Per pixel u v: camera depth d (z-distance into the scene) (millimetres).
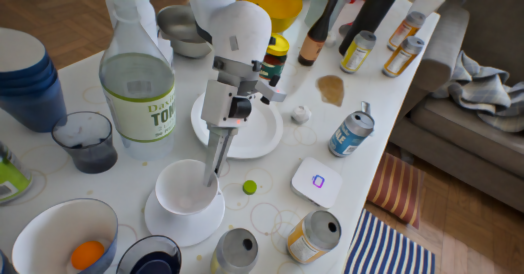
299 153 685
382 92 915
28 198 496
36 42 487
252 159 621
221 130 445
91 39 1775
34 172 521
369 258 1358
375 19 871
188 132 644
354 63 894
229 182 593
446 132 1501
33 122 530
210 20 438
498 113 1498
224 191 578
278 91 393
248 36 399
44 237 400
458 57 1496
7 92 459
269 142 650
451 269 1441
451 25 1572
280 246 539
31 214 483
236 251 399
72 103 619
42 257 399
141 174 559
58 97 522
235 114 430
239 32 396
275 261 521
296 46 958
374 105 866
